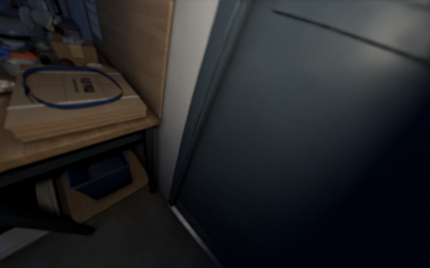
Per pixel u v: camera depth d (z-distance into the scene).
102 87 0.405
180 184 0.652
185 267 0.746
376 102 0.124
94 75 0.446
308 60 0.154
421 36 0.088
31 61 0.391
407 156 0.120
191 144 0.403
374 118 0.129
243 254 0.514
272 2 0.152
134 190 0.843
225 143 0.331
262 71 0.202
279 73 0.185
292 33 0.153
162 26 0.274
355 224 0.181
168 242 0.819
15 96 0.247
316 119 0.174
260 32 0.178
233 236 0.508
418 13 0.085
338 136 0.162
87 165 0.825
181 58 0.289
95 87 0.391
